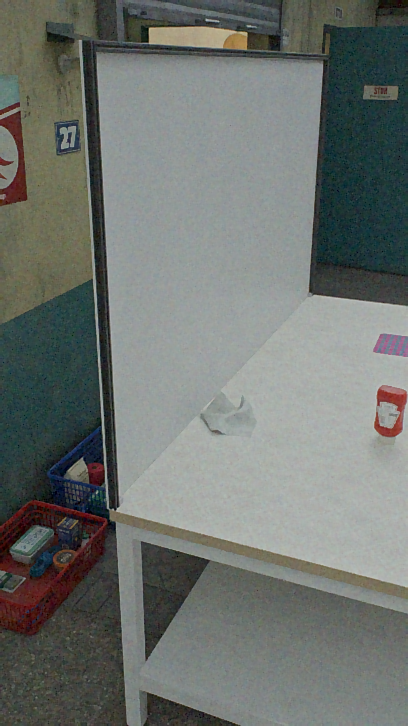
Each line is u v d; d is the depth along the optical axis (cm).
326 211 657.8
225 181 209.7
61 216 276.7
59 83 262.3
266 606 214.6
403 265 635.3
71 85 269.6
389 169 613.8
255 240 244.8
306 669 192.2
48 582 258.2
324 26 599.0
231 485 181.3
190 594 219.3
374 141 612.8
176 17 322.0
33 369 274.8
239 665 193.4
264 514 169.7
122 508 171.7
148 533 170.5
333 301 323.3
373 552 156.6
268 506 172.7
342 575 151.5
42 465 291.3
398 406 195.1
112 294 156.5
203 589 221.4
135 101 152.8
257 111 226.3
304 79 270.0
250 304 250.7
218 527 164.8
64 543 272.4
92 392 321.3
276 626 206.9
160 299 180.2
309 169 297.6
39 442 286.6
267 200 250.4
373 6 782.0
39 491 292.2
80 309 300.6
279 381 241.1
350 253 658.7
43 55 250.9
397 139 601.8
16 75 238.7
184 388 204.8
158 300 179.2
